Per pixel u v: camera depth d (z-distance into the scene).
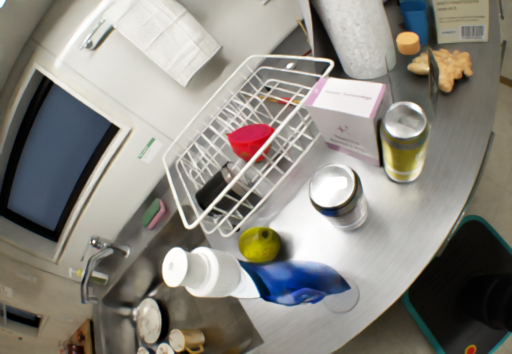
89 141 0.616
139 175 0.625
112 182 0.591
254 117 0.566
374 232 0.230
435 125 0.221
